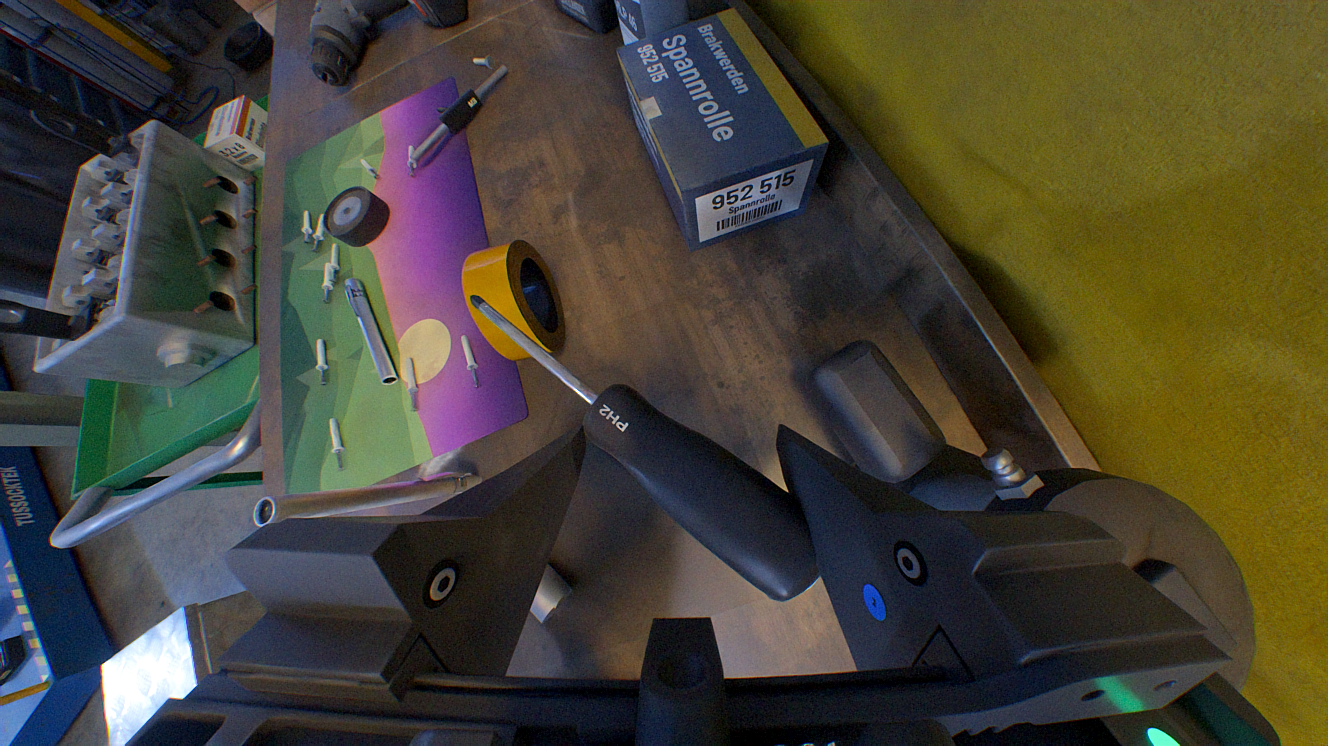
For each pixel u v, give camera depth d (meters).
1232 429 0.134
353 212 0.336
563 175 0.345
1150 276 0.143
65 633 1.108
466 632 0.062
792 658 0.221
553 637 0.242
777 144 0.228
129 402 0.456
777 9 0.302
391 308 0.328
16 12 1.445
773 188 0.254
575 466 0.112
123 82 1.811
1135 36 0.116
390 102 0.417
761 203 0.267
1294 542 0.126
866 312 0.273
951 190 0.226
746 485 0.105
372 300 0.334
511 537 0.077
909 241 0.230
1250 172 0.104
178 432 0.428
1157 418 0.161
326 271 0.345
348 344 0.324
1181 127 0.115
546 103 0.376
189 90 2.182
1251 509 0.136
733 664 0.225
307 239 0.361
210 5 2.524
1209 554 0.092
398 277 0.337
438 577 0.054
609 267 0.310
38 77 1.183
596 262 0.313
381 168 0.382
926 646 0.055
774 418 0.262
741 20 0.264
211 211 0.451
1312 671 0.131
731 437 0.263
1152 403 0.161
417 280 0.332
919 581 0.057
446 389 0.298
